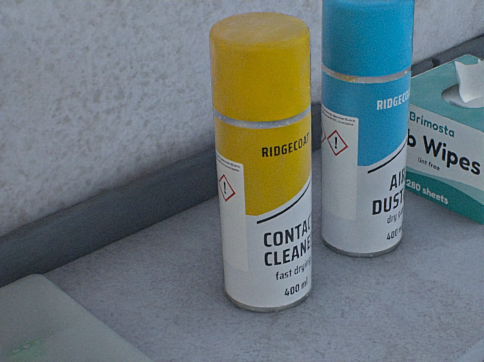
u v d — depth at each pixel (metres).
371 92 0.658
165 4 0.724
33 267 0.707
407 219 0.778
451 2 0.972
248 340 0.648
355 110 0.667
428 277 0.708
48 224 0.703
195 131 0.797
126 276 0.715
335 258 0.731
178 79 0.762
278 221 0.636
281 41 0.574
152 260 0.732
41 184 0.710
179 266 0.725
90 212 0.725
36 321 0.669
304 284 0.680
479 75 0.787
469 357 0.641
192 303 0.685
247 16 0.611
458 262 0.725
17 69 0.659
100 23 0.691
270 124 0.598
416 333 0.652
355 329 0.657
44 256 0.711
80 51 0.688
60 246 0.717
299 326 0.661
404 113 0.683
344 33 0.641
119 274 0.717
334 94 0.670
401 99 0.673
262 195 0.624
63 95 0.693
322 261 0.728
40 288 0.703
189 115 0.785
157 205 0.770
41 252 0.707
